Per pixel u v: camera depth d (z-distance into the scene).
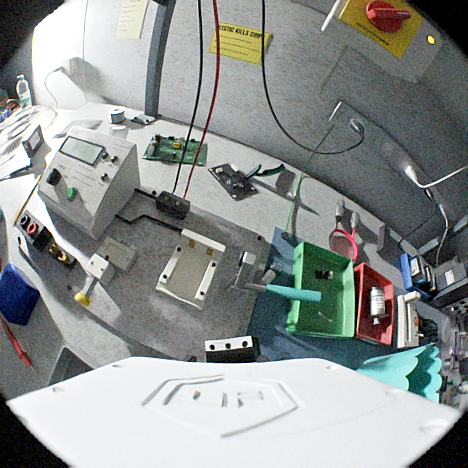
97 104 0.418
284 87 0.342
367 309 0.302
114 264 0.214
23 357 0.091
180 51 0.307
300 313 0.264
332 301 0.290
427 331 0.315
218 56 0.133
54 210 0.205
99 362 0.153
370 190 0.472
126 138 0.361
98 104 0.419
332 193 0.470
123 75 0.369
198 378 0.051
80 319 0.171
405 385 0.117
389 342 0.248
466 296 0.298
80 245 0.211
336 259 0.328
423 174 0.318
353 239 0.385
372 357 0.252
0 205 0.161
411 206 0.441
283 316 0.259
